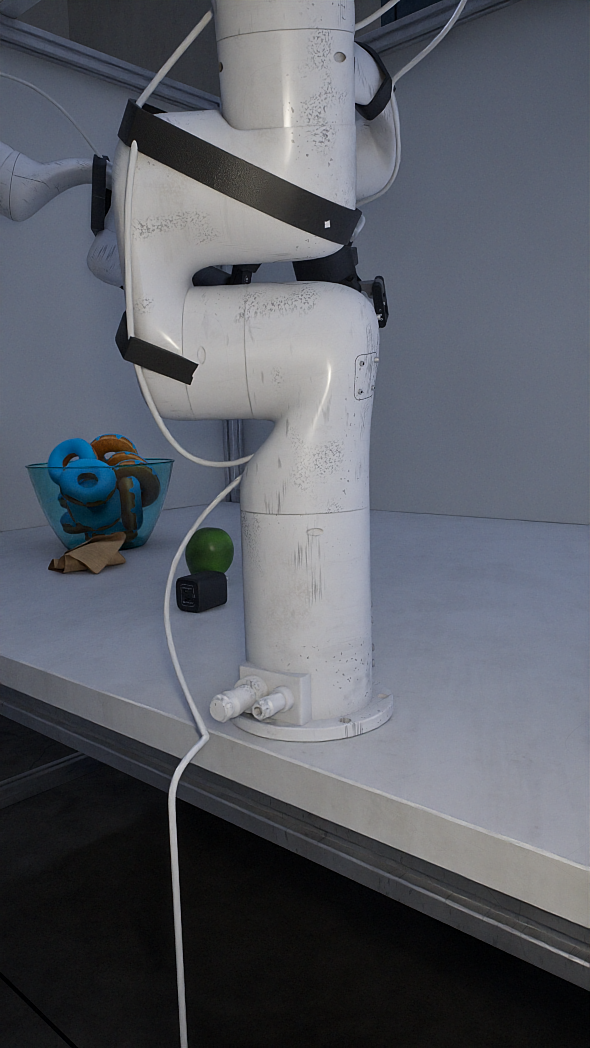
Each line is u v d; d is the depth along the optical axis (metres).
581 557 1.176
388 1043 1.225
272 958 1.426
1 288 1.621
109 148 1.790
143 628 0.842
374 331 0.532
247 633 0.570
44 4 2.682
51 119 1.680
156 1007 1.315
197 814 1.956
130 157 0.470
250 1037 1.245
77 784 2.138
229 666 0.704
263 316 0.516
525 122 1.497
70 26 2.745
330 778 0.486
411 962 1.405
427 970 1.384
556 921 0.404
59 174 1.035
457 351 1.650
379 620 0.847
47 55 1.647
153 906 1.589
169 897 1.618
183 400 0.538
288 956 1.430
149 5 2.449
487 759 0.500
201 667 0.703
